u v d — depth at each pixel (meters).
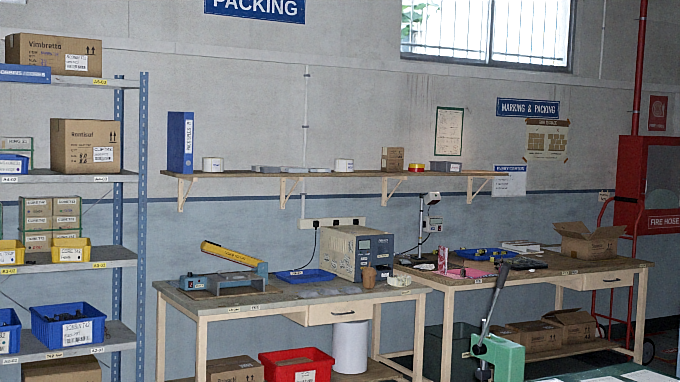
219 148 4.324
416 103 4.989
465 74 5.121
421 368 4.327
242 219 4.436
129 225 4.105
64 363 3.754
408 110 4.961
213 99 4.280
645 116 6.137
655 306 6.419
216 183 4.335
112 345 3.647
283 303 3.805
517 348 2.178
